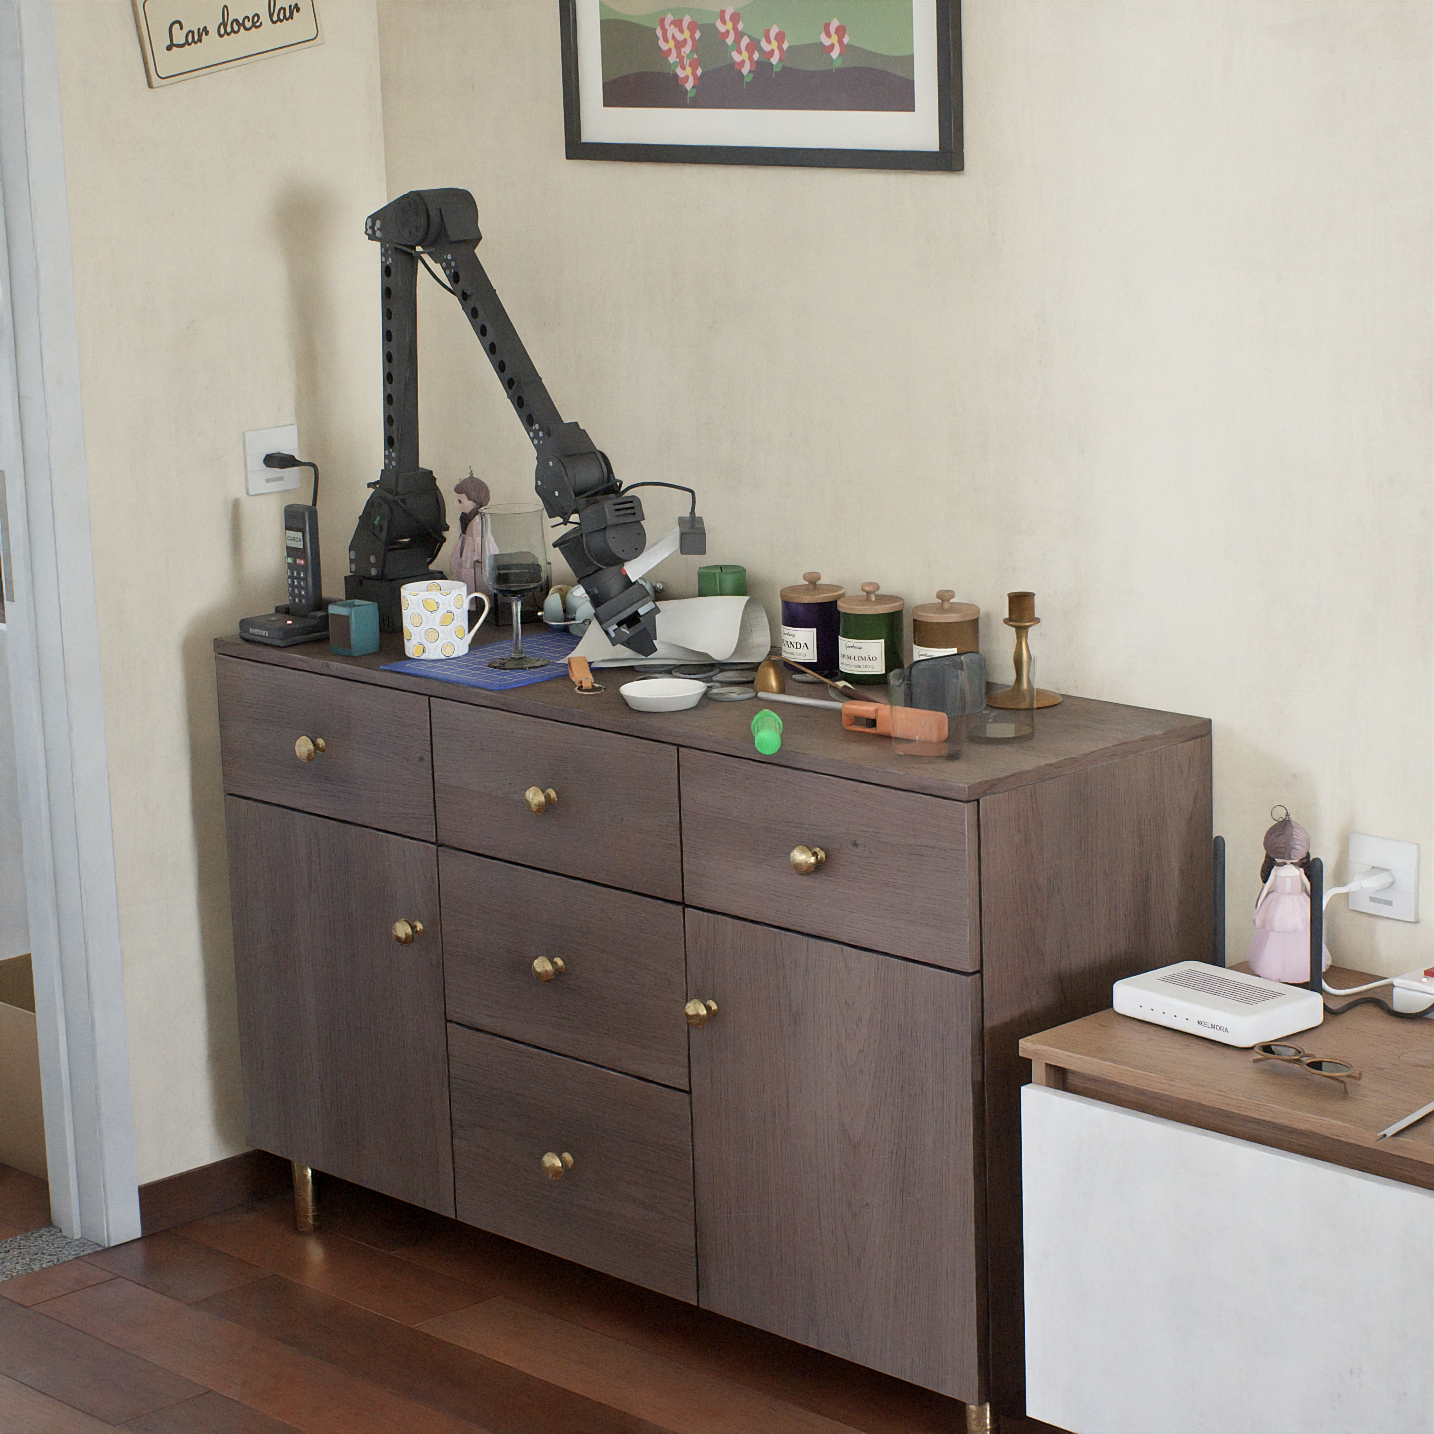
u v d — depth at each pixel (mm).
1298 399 3788
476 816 4270
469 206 4420
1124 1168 3585
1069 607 4070
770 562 4411
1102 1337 3646
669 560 4544
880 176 4168
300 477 4790
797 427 4337
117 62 4509
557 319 4621
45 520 4540
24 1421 4178
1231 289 3827
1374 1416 3406
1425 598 3713
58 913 4676
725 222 4367
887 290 4191
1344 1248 3397
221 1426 4144
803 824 3863
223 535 4715
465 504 4701
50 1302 4545
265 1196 4899
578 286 4580
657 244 4461
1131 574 3995
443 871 4335
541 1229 4315
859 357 4242
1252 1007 3621
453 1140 4412
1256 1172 3460
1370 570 3758
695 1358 4295
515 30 4585
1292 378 3789
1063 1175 3647
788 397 4339
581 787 4121
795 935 3902
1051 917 3798
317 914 4538
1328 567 3797
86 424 4546
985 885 3718
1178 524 3934
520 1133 4313
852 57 4152
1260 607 3871
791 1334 4018
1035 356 4043
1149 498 3958
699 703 4112
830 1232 3943
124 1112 4713
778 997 3939
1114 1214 3605
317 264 4764
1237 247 3812
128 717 4648
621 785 4070
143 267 4575
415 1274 4597
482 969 4312
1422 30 3599
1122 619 4016
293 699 4497
